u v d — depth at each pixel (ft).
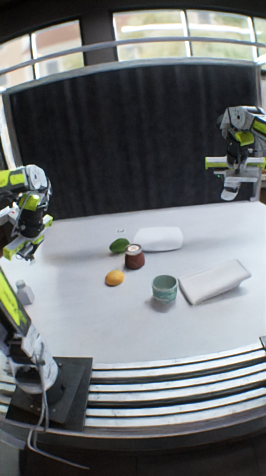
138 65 3.443
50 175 4.541
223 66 3.485
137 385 1.310
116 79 3.682
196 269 2.686
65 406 1.124
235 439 2.341
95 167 4.493
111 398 1.230
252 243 3.037
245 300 2.055
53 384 1.121
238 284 2.225
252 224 3.600
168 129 4.133
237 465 1.889
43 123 4.041
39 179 1.513
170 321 1.986
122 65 3.425
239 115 1.431
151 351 1.701
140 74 3.635
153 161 4.427
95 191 4.707
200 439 2.069
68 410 1.098
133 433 1.071
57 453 2.396
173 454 2.336
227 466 1.925
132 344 1.793
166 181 4.593
